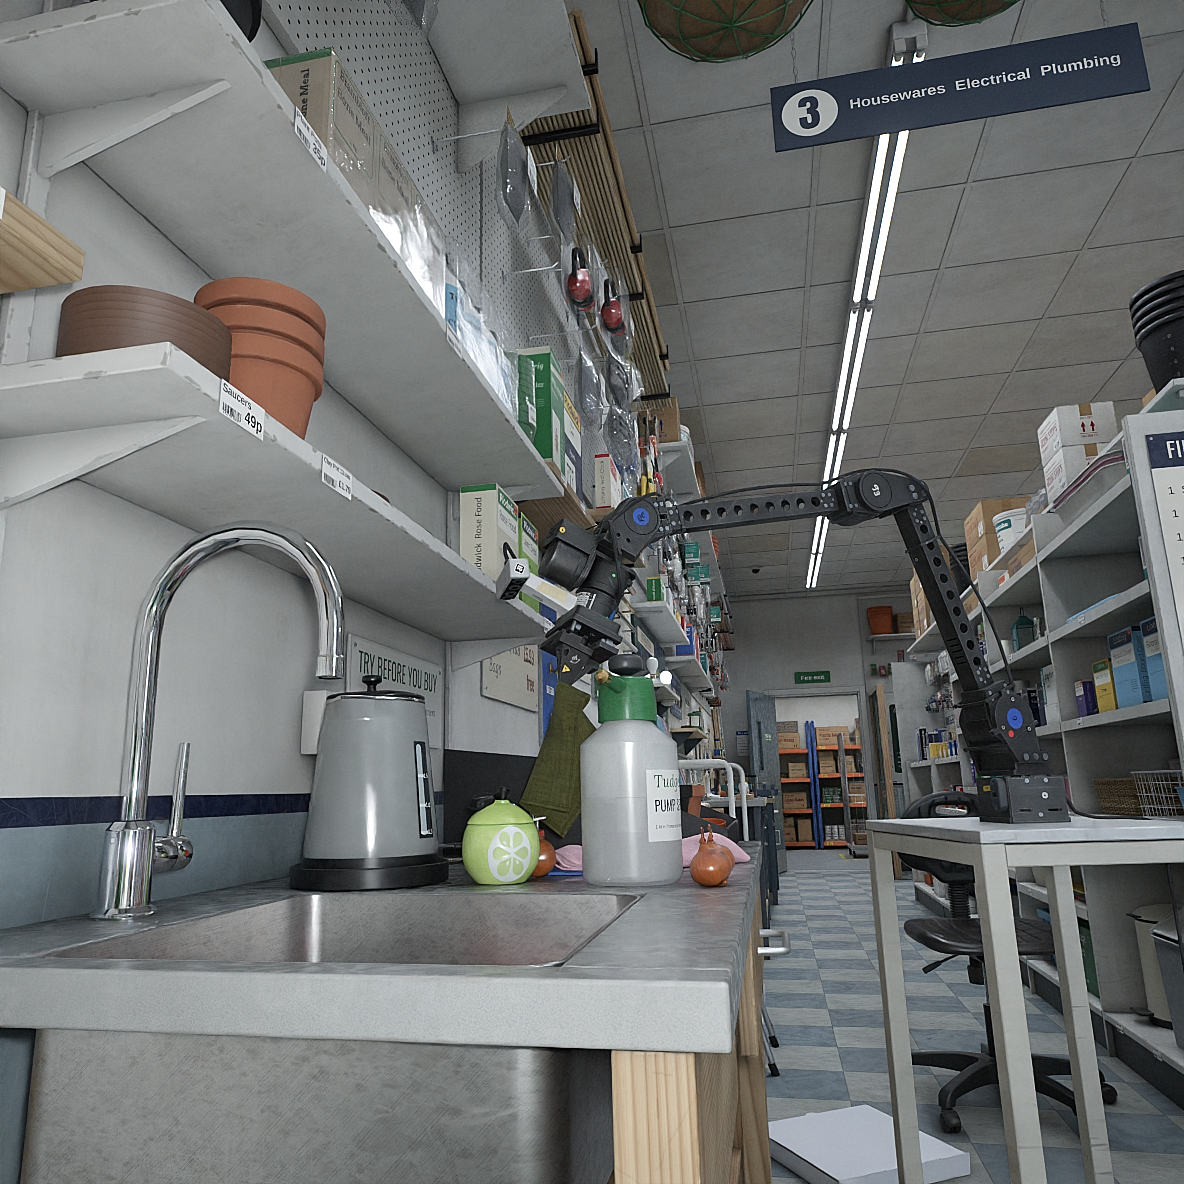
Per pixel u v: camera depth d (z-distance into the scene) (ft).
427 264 4.145
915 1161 4.474
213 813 3.276
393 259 3.407
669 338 15.002
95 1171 1.774
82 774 2.667
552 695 8.403
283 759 3.771
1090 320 14.746
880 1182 7.003
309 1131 1.702
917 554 4.404
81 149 2.584
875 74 7.528
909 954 16.766
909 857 9.927
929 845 4.089
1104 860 3.572
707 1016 1.489
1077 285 13.689
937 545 4.398
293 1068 1.735
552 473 5.869
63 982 1.750
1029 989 13.730
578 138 8.193
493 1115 1.638
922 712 25.453
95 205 2.889
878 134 7.407
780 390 17.080
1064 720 11.184
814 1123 8.058
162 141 2.759
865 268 12.711
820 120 7.544
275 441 2.474
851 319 13.921
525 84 6.463
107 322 2.190
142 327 2.208
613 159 9.399
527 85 6.472
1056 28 8.997
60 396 2.166
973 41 9.135
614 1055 1.522
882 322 14.652
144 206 3.058
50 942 2.096
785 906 23.870
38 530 2.567
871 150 10.670
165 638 3.080
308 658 4.036
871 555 29.547
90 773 2.699
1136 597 8.681
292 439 2.559
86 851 2.662
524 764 4.453
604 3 8.588
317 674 2.531
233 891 3.158
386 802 3.208
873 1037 11.330
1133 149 10.759
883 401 17.678
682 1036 1.490
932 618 22.164
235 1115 1.739
